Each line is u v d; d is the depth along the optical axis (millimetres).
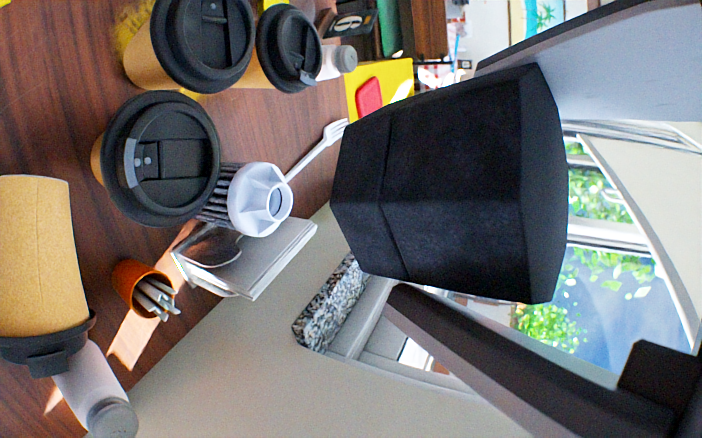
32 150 147
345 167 69
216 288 297
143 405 265
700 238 304
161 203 168
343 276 403
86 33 165
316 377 304
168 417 256
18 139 134
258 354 337
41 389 146
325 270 470
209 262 268
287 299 421
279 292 435
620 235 505
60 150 169
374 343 427
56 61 149
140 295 206
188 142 187
